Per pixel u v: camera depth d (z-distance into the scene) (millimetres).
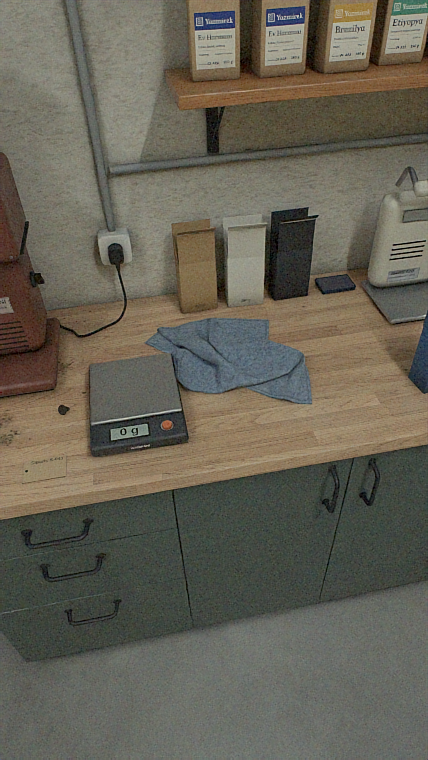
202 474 1017
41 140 1153
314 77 1006
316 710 1484
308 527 1285
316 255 1489
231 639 1635
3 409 1161
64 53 1052
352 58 1008
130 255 1329
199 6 930
